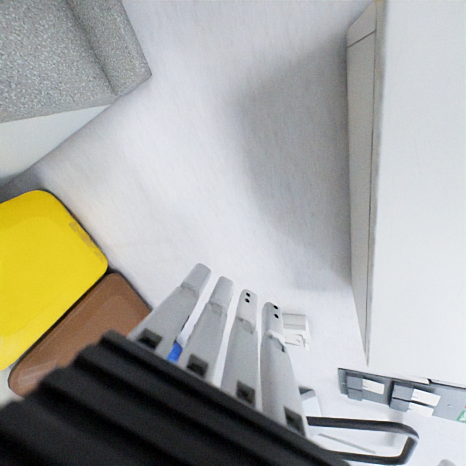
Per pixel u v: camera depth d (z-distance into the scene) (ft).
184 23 0.716
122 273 2.081
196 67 0.783
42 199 1.467
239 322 0.340
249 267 1.365
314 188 0.905
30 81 0.614
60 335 1.491
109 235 1.728
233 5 0.648
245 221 1.146
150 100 0.920
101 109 0.957
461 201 0.397
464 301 0.520
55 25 0.688
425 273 0.511
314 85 0.696
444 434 1.805
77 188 1.491
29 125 0.732
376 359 0.789
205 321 0.294
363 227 0.614
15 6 0.597
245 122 0.840
